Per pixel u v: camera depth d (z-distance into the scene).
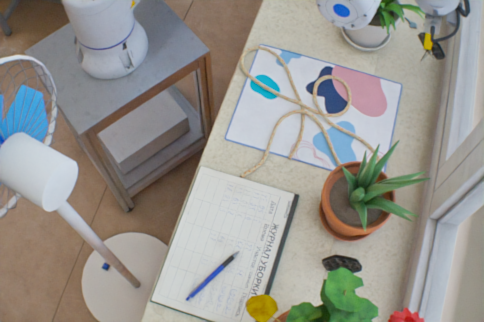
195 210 1.066
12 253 1.817
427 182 1.146
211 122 1.762
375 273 1.024
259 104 1.174
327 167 1.114
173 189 1.925
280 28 1.263
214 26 2.226
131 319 1.713
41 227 1.860
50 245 1.833
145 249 1.811
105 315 1.719
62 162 0.762
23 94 0.842
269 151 1.128
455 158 0.940
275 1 1.298
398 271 1.025
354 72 1.211
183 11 2.260
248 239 1.043
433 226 1.006
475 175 0.804
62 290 1.767
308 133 1.146
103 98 1.336
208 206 1.070
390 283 1.015
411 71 1.218
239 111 1.166
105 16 1.163
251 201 1.075
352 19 0.821
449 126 1.049
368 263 1.032
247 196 1.079
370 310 0.777
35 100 0.875
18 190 0.766
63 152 1.983
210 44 2.187
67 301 1.752
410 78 1.210
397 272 1.024
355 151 1.129
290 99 1.166
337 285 0.744
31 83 2.111
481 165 0.775
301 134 1.136
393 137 1.146
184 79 2.116
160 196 1.914
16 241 1.836
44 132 0.920
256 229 1.051
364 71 1.215
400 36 1.260
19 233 1.848
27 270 1.793
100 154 1.440
